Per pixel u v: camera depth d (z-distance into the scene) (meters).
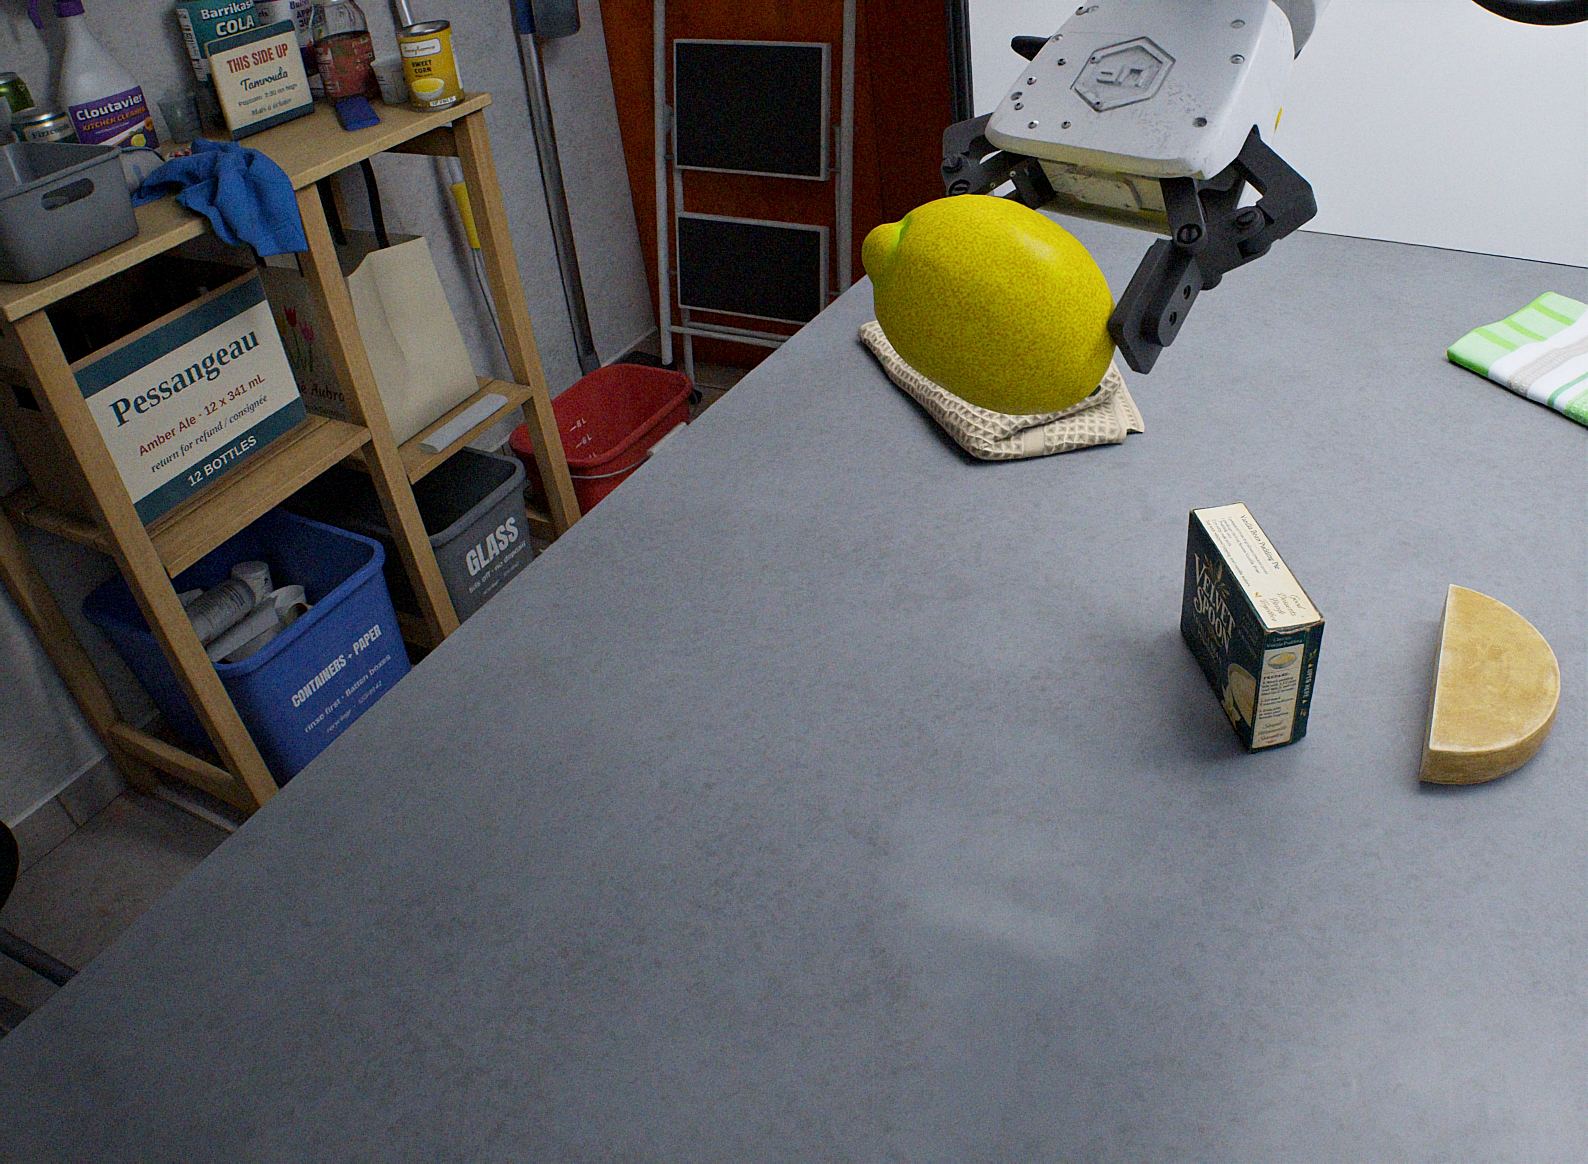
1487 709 0.611
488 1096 0.453
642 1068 0.469
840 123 2.297
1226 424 0.923
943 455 0.894
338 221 1.671
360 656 1.547
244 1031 0.472
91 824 1.511
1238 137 0.443
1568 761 0.611
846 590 0.757
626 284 2.601
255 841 0.567
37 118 1.196
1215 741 0.637
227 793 1.417
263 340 1.407
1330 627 0.715
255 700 1.390
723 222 2.326
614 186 2.506
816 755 0.633
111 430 1.217
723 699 0.671
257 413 1.412
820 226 2.272
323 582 1.667
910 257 0.400
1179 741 0.638
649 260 2.633
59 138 1.217
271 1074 0.455
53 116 1.210
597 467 1.956
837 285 2.320
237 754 1.335
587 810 0.596
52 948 1.333
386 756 0.625
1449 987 0.497
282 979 0.496
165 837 1.497
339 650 1.507
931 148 2.560
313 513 1.733
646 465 0.889
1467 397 0.951
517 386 1.781
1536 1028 0.475
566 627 0.725
